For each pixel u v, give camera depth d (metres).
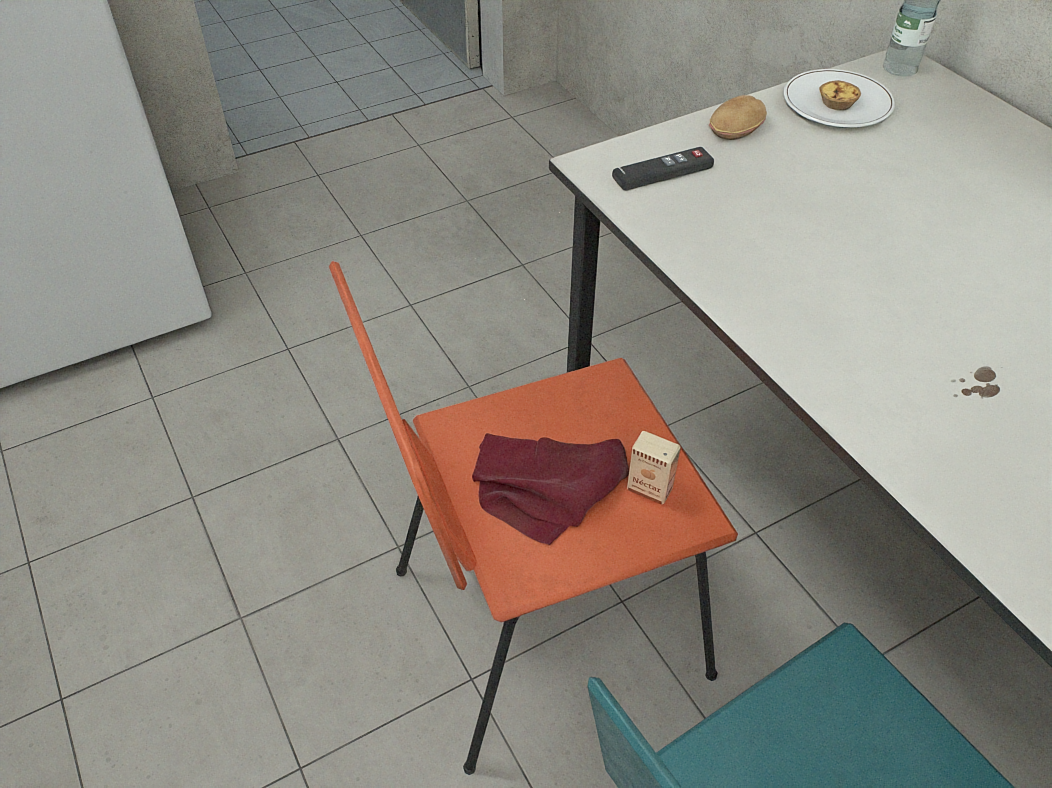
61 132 1.876
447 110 3.079
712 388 2.243
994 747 1.664
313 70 3.251
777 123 1.662
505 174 2.837
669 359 2.309
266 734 1.677
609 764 1.029
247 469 2.078
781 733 1.209
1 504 2.014
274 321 2.399
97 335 2.216
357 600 1.857
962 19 1.762
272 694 1.727
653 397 2.223
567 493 1.419
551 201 2.745
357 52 3.336
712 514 1.438
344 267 2.543
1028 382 1.240
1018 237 1.445
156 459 2.097
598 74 2.954
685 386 2.247
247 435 2.144
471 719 1.695
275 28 3.454
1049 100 1.669
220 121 2.711
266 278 2.512
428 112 3.071
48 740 1.671
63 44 1.775
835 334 1.301
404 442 1.070
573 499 1.412
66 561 1.919
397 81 3.203
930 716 1.225
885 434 1.179
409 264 2.552
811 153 1.599
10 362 2.150
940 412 1.204
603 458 1.472
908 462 1.149
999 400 1.218
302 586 1.879
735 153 1.600
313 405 2.205
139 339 2.280
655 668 1.761
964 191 1.525
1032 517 1.095
